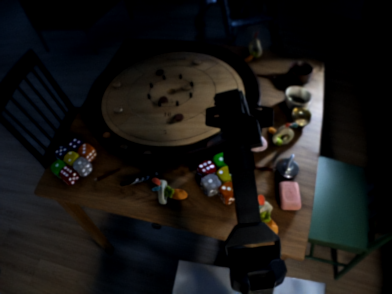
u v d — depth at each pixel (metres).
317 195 1.114
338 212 1.076
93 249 1.723
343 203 1.083
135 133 0.973
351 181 1.105
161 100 0.992
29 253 1.797
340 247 1.082
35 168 2.011
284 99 0.950
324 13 2.118
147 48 1.107
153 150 0.958
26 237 1.838
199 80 1.008
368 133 1.647
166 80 1.036
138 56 1.131
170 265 1.612
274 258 0.498
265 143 0.858
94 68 2.274
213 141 0.918
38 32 2.287
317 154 0.861
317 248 1.494
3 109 1.112
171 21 2.348
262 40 2.075
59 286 1.690
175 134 0.942
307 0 2.221
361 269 1.412
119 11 2.572
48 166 1.031
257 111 0.572
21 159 2.070
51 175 1.015
